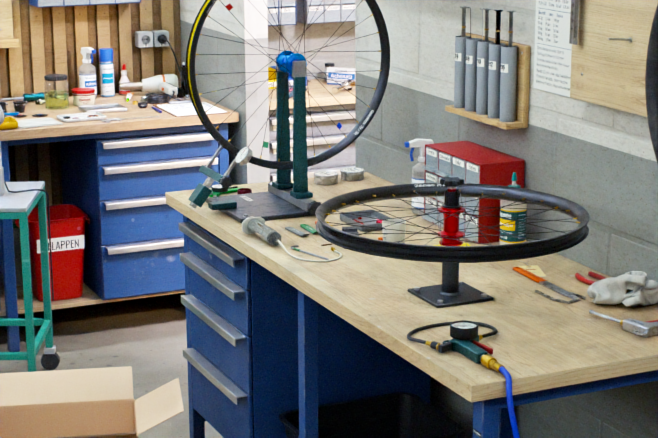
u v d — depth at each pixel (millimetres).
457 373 2966
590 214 3696
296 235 4047
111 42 6317
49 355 5565
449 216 3374
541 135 3863
